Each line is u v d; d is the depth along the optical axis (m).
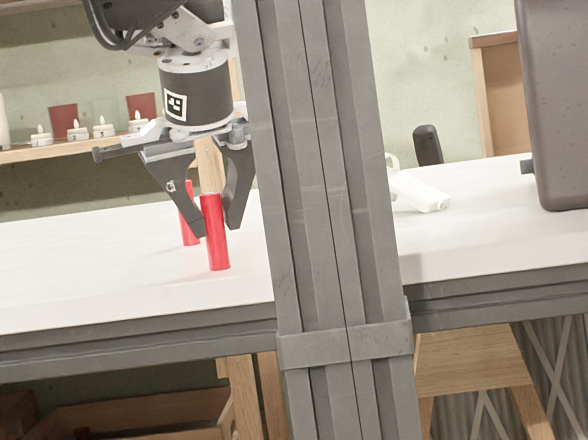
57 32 2.516
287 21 0.569
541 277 1.001
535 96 1.098
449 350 2.011
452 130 2.485
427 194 1.261
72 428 2.490
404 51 2.474
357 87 0.571
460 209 1.242
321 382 0.596
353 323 0.583
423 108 2.484
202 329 1.039
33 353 1.054
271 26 0.578
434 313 1.012
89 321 1.026
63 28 2.514
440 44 2.468
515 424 2.508
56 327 1.030
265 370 2.513
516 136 2.046
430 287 1.009
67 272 1.186
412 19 2.466
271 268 0.582
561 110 1.095
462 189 1.426
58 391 2.603
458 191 1.411
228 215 1.048
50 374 1.045
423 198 1.249
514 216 1.133
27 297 1.058
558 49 1.089
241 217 1.053
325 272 0.581
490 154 1.937
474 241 1.016
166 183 1.016
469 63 2.468
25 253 1.406
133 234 1.445
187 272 1.072
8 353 1.056
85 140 2.121
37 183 2.554
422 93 2.481
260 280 1.010
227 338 1.029
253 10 0.569
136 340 1.045
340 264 0.580
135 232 1.464
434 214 1.231
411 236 1.098
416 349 2.049
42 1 2.510
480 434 2.513
